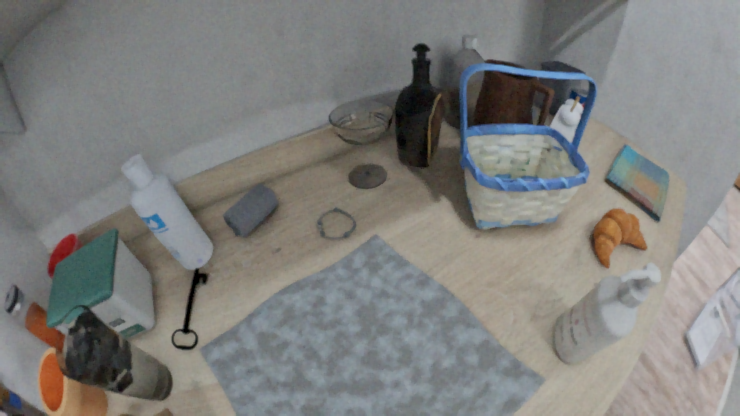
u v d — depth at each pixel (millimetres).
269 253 374
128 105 301
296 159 513
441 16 499
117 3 207
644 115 466
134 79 288
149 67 294
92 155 293
